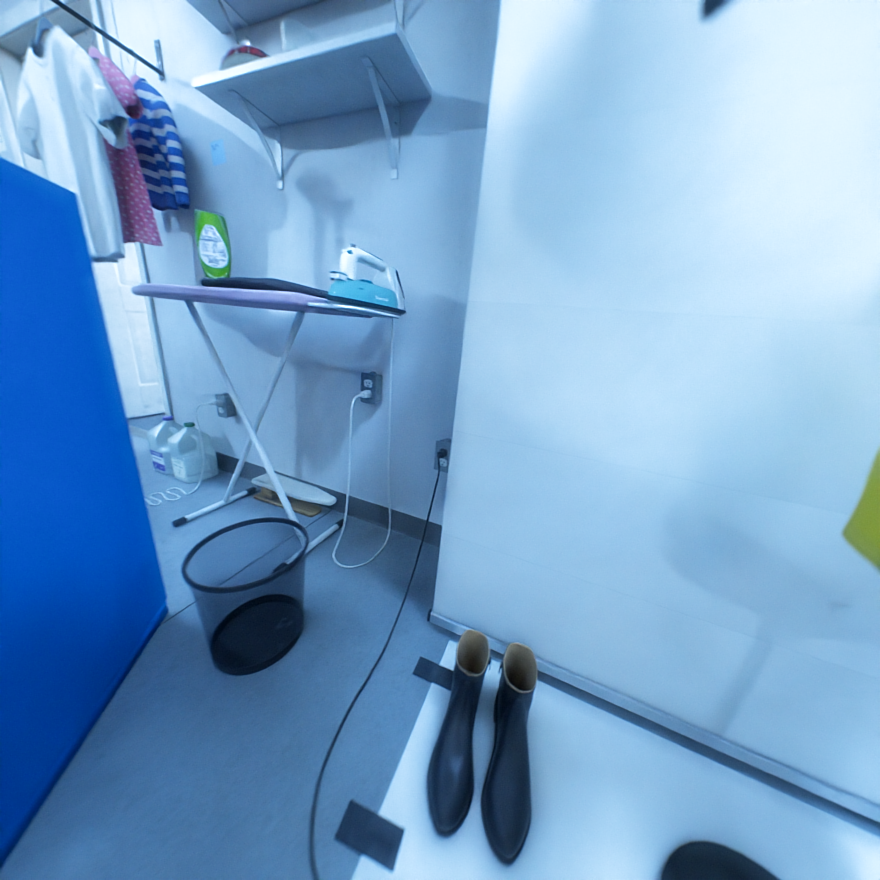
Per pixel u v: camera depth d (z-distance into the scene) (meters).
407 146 0.923
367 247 1.050
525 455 0.661
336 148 1.006
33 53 0.951
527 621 0.763
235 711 0.659
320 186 1.060
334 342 1.198
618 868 0.506
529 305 0.586
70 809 0.510
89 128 0.947
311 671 0.750
